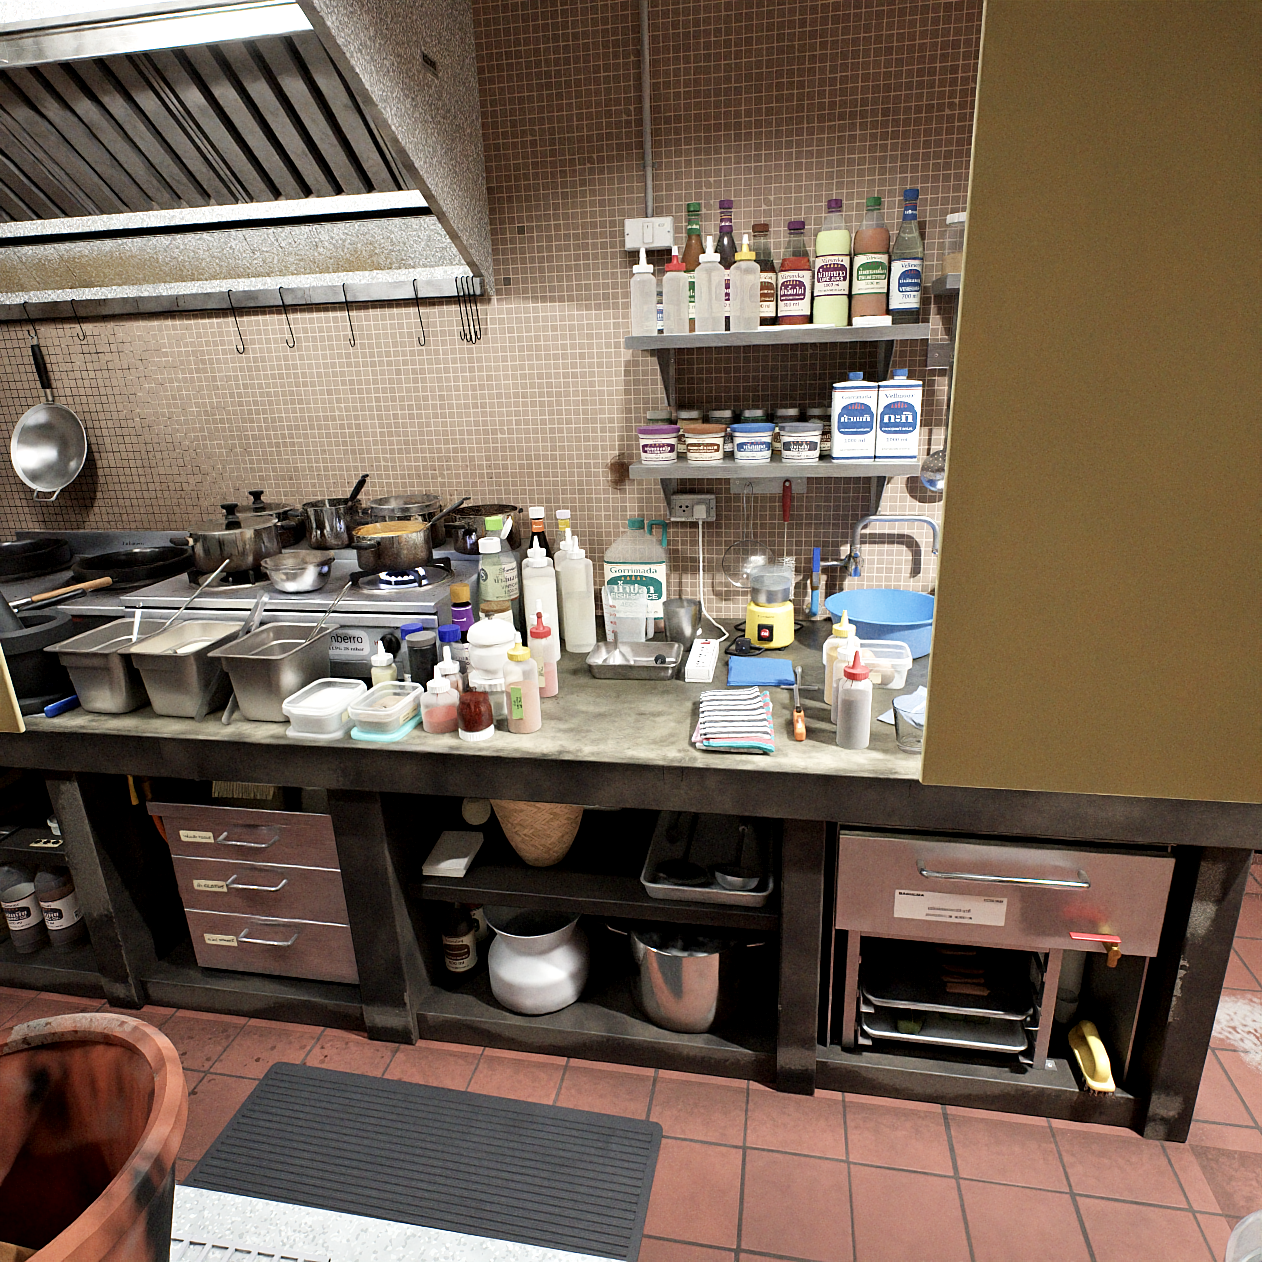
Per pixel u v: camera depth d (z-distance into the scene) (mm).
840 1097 1734
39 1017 2033
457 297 2197
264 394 2385
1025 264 72
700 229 2037
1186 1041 1536
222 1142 1680
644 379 2175
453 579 2033
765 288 1962
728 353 2116
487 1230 1493
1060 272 72
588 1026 1839
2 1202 506
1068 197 70
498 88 2020
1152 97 67
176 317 2360
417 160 1715
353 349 2294
